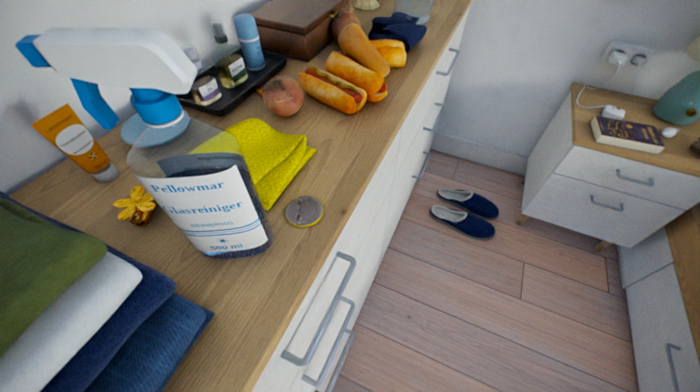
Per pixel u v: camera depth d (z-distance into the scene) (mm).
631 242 1165
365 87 565
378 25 757
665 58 1048
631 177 984
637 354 1034
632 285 1169
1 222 221
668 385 889
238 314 339
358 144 528
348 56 665
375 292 1194
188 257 383
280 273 371
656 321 1006
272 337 324
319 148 519
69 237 212
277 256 386
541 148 1336
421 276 1240
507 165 1610
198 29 660
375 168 505
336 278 533
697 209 1024
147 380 257
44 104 462
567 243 1352
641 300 1099
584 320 1136
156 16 571
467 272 1254
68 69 194
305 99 614
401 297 1182
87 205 434
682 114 985
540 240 1360
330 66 604
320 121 568
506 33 1191
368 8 926
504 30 1186
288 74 677
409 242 1343
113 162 490
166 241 398
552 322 1130
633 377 1018
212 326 330
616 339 1095
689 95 954
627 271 1222
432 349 1064
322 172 483
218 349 316
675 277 993
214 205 294
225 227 325
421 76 680
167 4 582
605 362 1046
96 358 232
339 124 563
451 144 1662
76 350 210
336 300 425
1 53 404
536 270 1265
